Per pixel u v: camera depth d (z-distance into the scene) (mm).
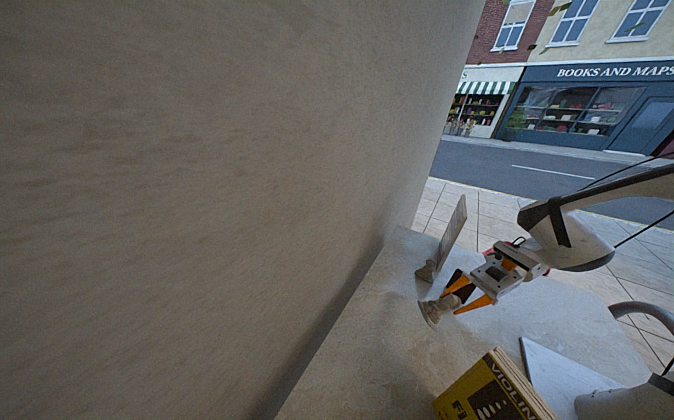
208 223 226
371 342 571
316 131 330
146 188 169
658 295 1730
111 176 149
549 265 478
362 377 498
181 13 151
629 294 1727
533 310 685
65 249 143
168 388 257
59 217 135
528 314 671
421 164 1408
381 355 543
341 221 548
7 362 138
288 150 292
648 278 1904
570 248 423
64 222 138
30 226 127
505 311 677
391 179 848
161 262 199
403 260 876
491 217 2835
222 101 196
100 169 144
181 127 175
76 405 180
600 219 2918
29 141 117
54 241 137
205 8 162
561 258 442
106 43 127
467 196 3459
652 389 356
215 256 249
